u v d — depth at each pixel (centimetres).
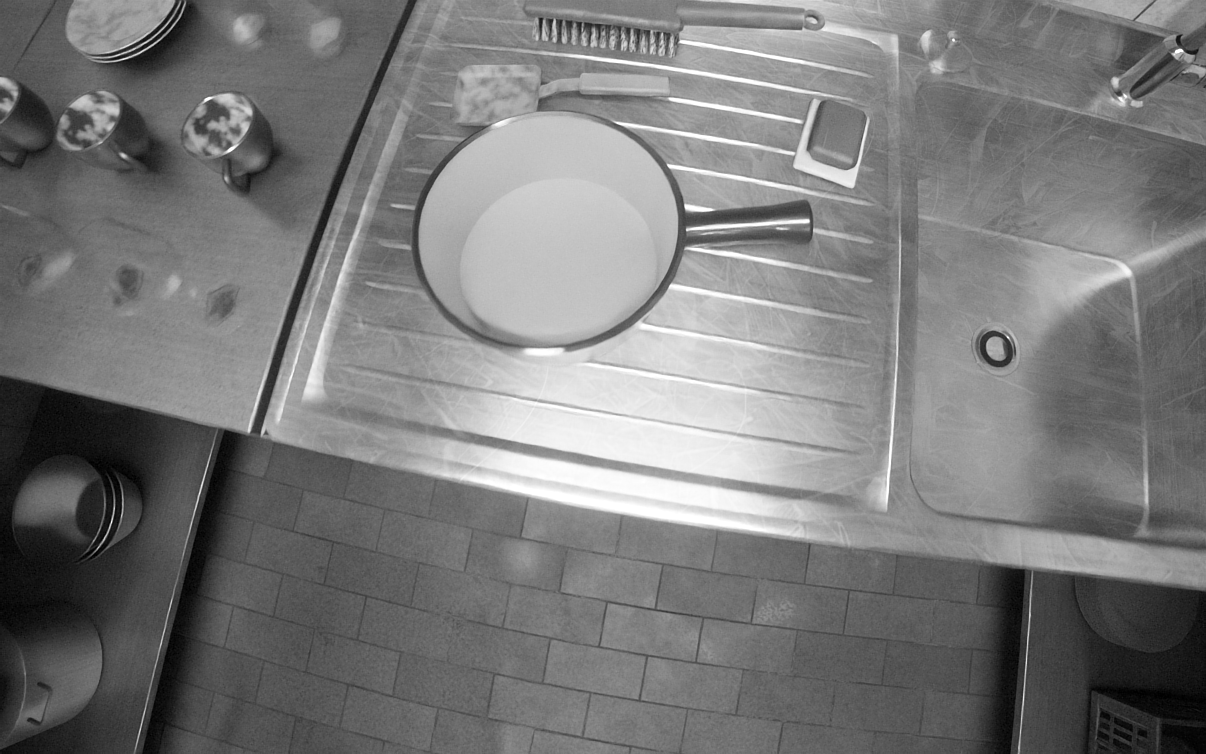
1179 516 68.0
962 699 121.4
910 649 124.6
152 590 106.8
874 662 124.0
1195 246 71.5
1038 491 74.1
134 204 54.1
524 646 125.4
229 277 51.9
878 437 48.8
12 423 113.5
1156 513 71.6
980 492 74.2
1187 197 65.8
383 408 49.4
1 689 84.6
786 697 122.3
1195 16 51.4
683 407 49.5
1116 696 97.2
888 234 53.7
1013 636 124.8
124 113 50.3
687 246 45.3
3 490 113.0
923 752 118.5
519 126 46.3
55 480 102.3
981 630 125.4
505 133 46.3
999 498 73.9
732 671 123.9
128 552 108.7
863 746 119.1
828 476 48.0
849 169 54.5
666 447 48.7
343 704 121.3
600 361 50.4
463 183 47.7
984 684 122.1
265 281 51.8
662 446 48.7
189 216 53.7
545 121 46.3
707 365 50.5
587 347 40.8
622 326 41.0
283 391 49.0
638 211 52.7
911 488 47.1
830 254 53.2
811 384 50.0
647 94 54.3
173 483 112.6
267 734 119.1
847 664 124.0
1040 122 60.6
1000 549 45.6
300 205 53.8
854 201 54.5
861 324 51.4
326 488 134.1
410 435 48.2
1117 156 62.4
